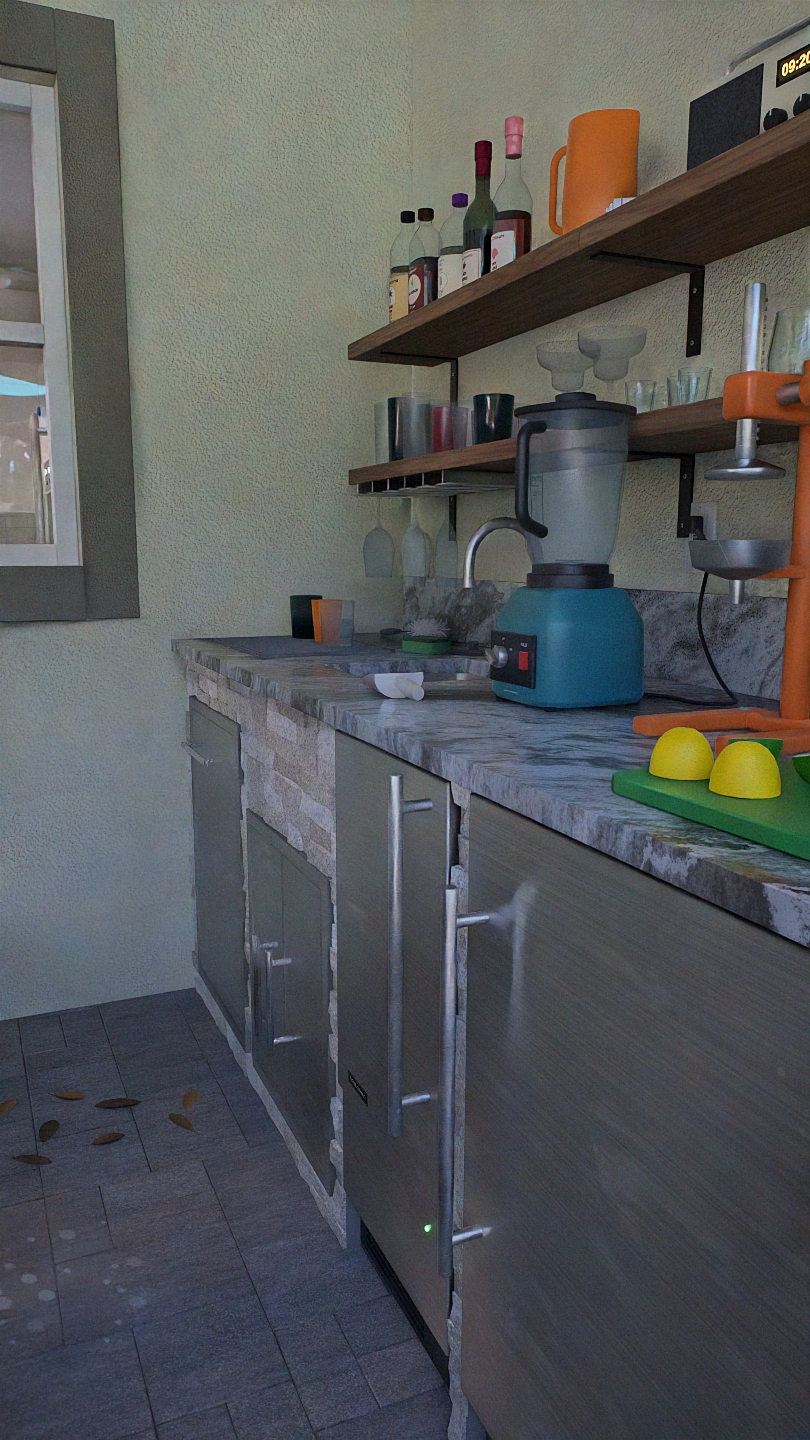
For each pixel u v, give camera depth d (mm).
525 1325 1070
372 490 2326
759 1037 715
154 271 2319
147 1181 1835
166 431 2388
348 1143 1589
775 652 1486
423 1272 1341
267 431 2484
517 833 1012
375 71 2447
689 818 825
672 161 1649
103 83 2196
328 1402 1360
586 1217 943
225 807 2173
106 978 2547
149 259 2310
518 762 1050
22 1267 1615
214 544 2477
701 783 879
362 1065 1481
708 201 1301
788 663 1182
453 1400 1271
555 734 1209
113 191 2239
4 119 4534
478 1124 1140
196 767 2419
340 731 1475
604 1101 902
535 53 1991
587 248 1505
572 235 1528
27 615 2288
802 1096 681
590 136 1608
